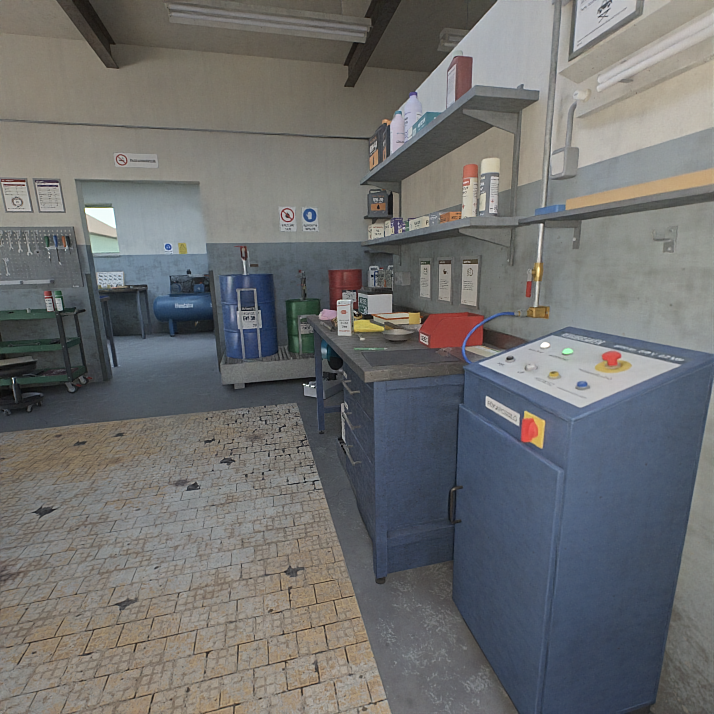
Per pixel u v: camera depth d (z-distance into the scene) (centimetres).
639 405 84.4
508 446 100.2
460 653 129.5
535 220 120.7
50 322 431.9
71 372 408.4
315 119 452.2
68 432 315.0
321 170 465.0
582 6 115.9
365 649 131.7
